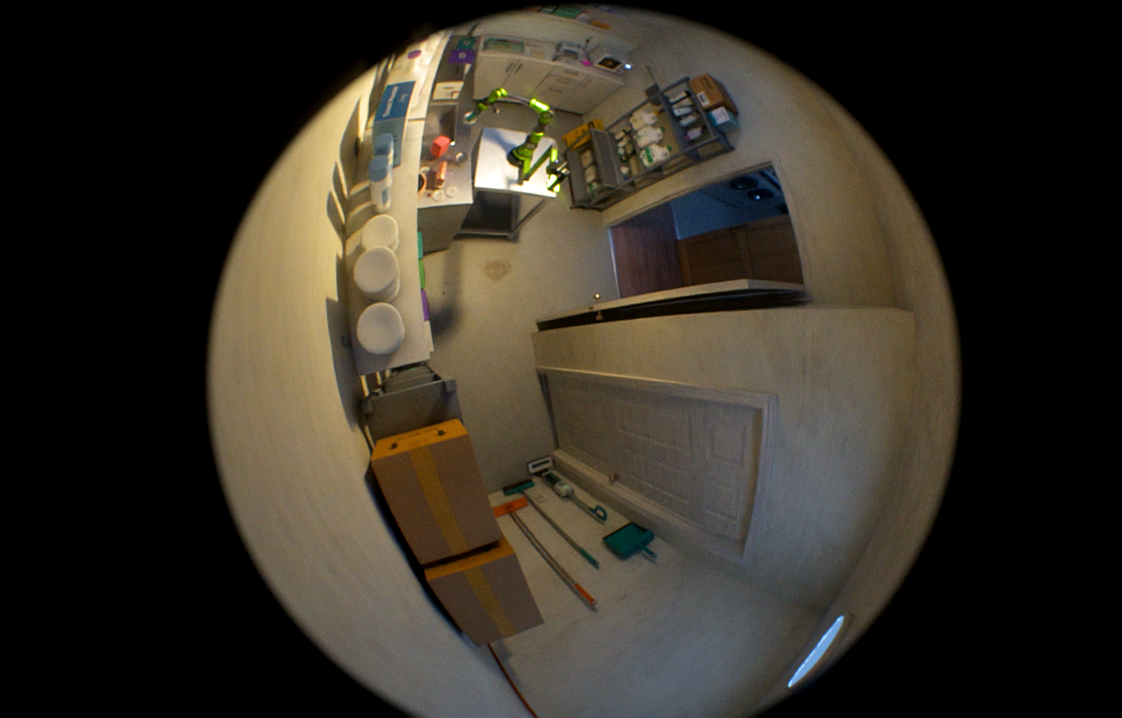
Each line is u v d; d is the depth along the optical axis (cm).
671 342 134.9
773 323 89.5
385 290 50.9
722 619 96.1
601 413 215.2
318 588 13.2
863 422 63.6
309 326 32.7
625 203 267.4
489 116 210.5
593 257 299.5
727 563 125.6
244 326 11.9
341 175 40.6
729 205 452.5
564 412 266.4
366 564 29.7
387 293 54.2
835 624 28.4
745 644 75.0
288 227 19.5
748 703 38.1
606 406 207.7
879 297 102.1
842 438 71.5
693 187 200.0
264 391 16.1
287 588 7.9
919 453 27.1
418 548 54.3
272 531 10.4
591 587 139.7
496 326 252.5
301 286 28.4
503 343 257.6
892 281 82.3
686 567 141.2
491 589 60.8
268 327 17.7
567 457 276.4
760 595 101.7
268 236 14.1
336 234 47.5
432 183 129.7
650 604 119.7
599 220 299.2
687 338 126.3
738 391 107.5
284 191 14.3
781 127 108.1
